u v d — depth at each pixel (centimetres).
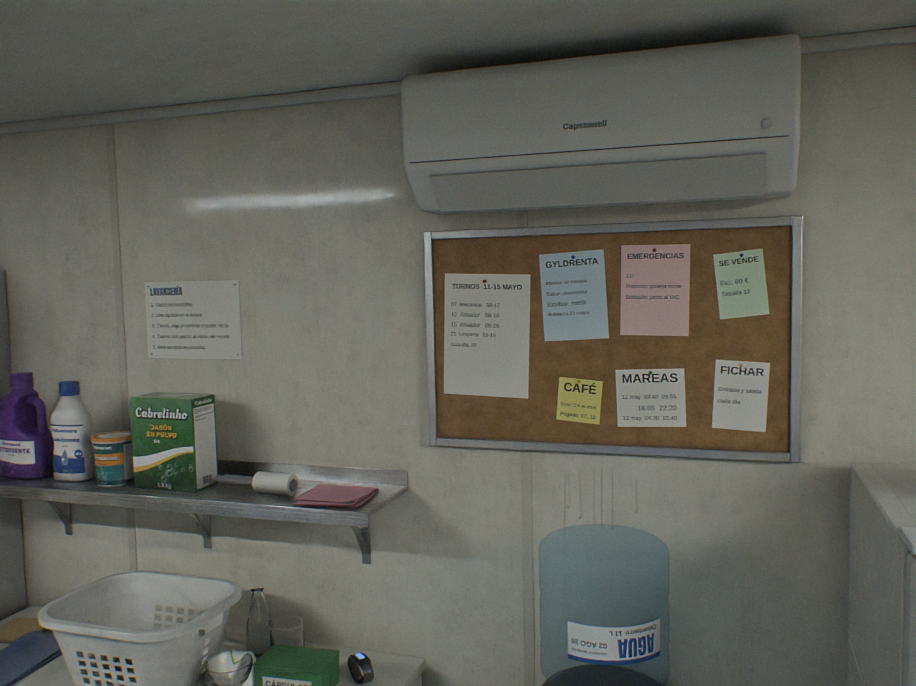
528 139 166.5
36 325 236.9
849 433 170.3
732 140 154.3
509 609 197.5
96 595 206.9
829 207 168.0
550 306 186.8
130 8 139.3
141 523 230.6
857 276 167.4
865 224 166.2
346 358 206.0
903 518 128.8
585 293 184.0
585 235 183.1
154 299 222.7
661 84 157.4
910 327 165.1
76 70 178.4
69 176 228.8
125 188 223.1
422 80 173.2
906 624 114.7
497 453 195.2
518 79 166.1
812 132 167.9
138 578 214.2
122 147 222.3
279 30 153.3
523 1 140.2
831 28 159.8
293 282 209.0
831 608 174.2
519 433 191.7
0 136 235.5
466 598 200.8
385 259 200.4
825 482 172.5
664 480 183.2
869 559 144.9
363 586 209.7
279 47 164.4
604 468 187.3
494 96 168.0
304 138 204.7
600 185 167.3
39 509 242.2
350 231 202.8
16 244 236.8
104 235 226.6
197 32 153.4
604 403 184.8
